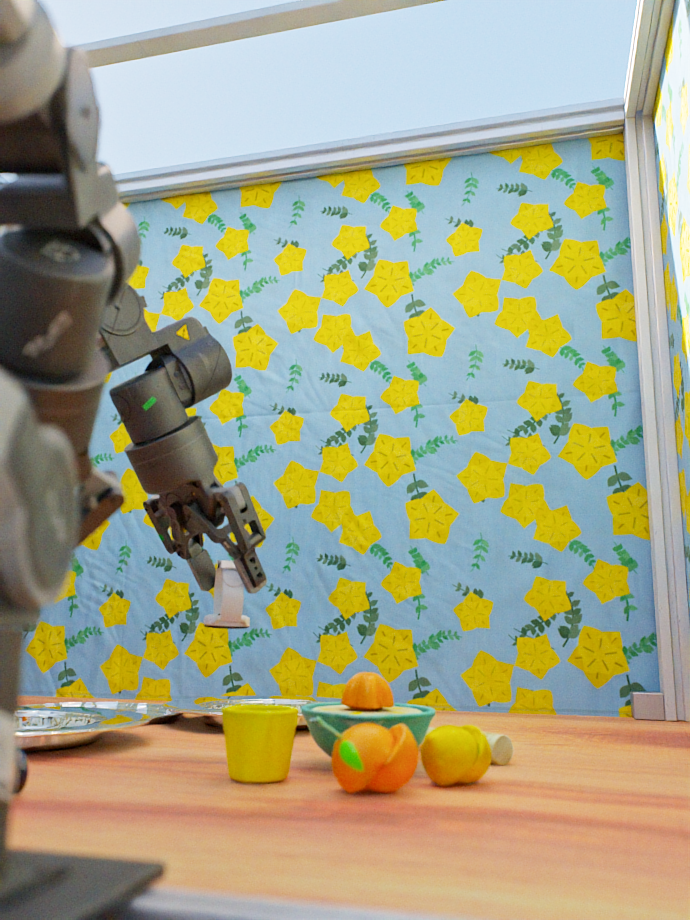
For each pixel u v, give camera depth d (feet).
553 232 4.299
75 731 2.372
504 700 3.926
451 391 4.284
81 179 1.199
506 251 4.348
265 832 1.512
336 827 1.557
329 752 2.223
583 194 4.295
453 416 4.256
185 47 3.892
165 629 4.460
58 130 1.128
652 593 3.841
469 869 1.288
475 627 4.026
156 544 4.570
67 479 0.981
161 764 2.273
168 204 4.977
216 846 1.409
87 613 4.603
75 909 0.823
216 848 1.396
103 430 4.800
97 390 1.361
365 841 1.455
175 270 4.875
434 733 2.004
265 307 4.668
